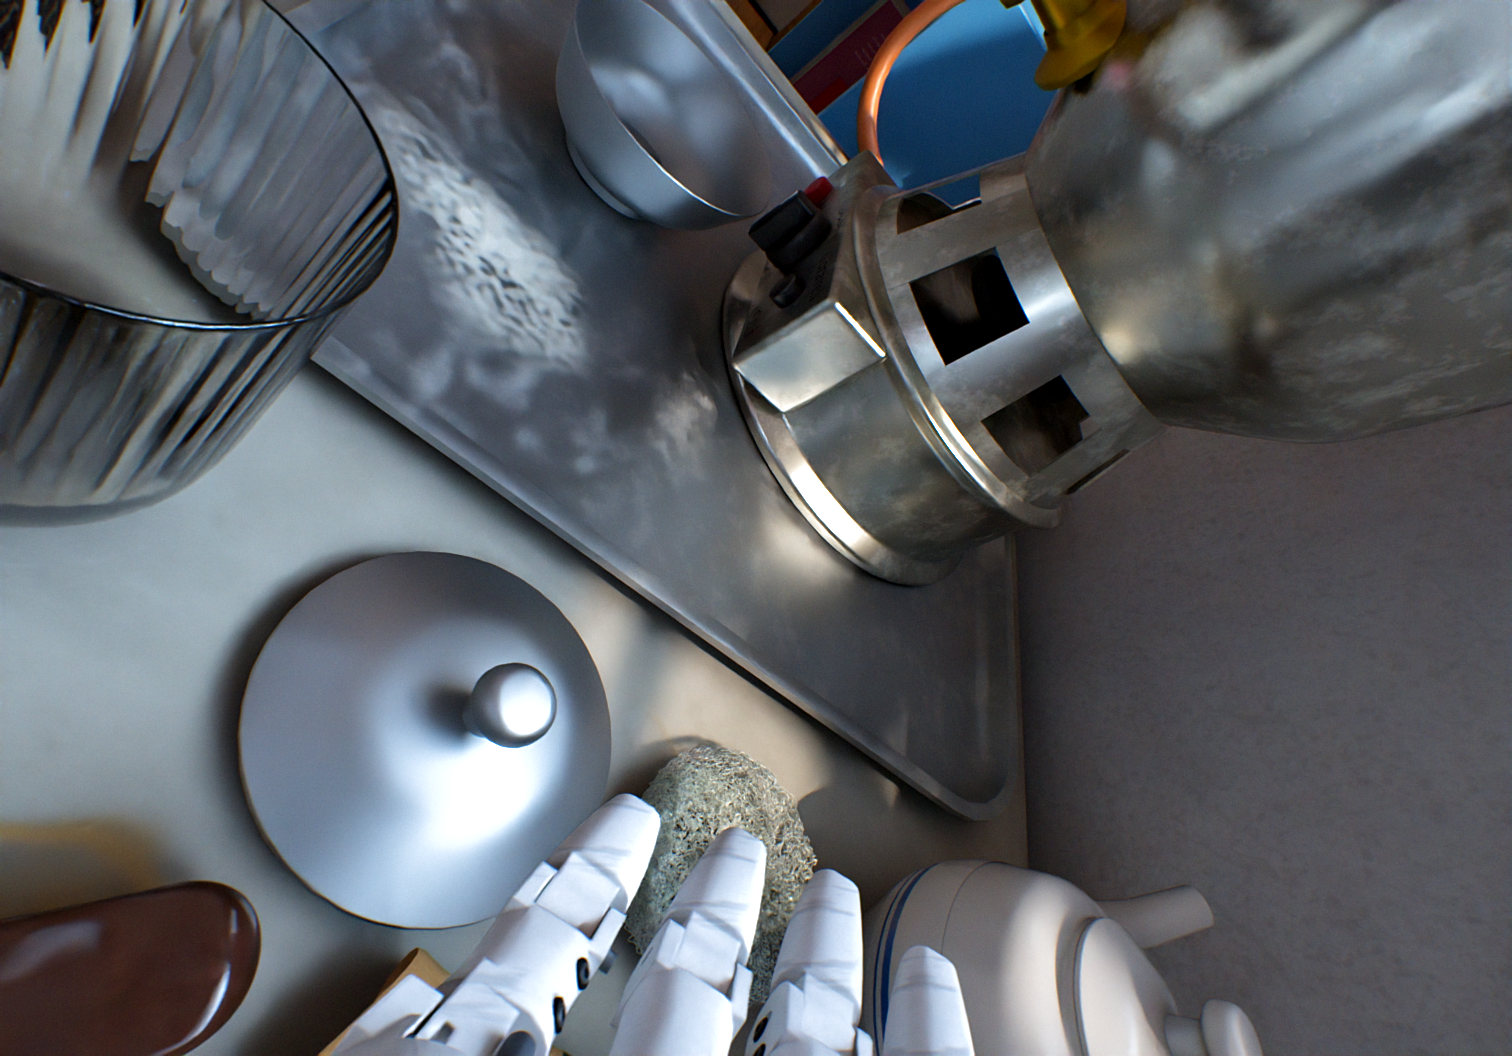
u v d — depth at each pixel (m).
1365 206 0.228
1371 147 0.221
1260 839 0.365
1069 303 0.305
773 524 0.351
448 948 0.193
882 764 0.325
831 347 0.324
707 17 0.480
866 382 0.337
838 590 0.369
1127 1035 0.216
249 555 0.193
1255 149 0.237
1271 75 0.231
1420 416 0.279
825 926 0.133
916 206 0.406
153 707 0.168
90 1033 0.130
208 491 0.192
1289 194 0.234
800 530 0.364
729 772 0.247
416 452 0.238
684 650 0.288
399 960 0.184
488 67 0.326
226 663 0.181
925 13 0.549
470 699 0.195
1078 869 0.411
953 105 0.702
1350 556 0.417
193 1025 0.137
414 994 0.072
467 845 0.187
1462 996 0.294
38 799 0.151
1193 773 0.402
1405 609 0.384
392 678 0.187
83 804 0.155
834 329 0.317
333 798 0.173
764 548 0.340
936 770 0.372
